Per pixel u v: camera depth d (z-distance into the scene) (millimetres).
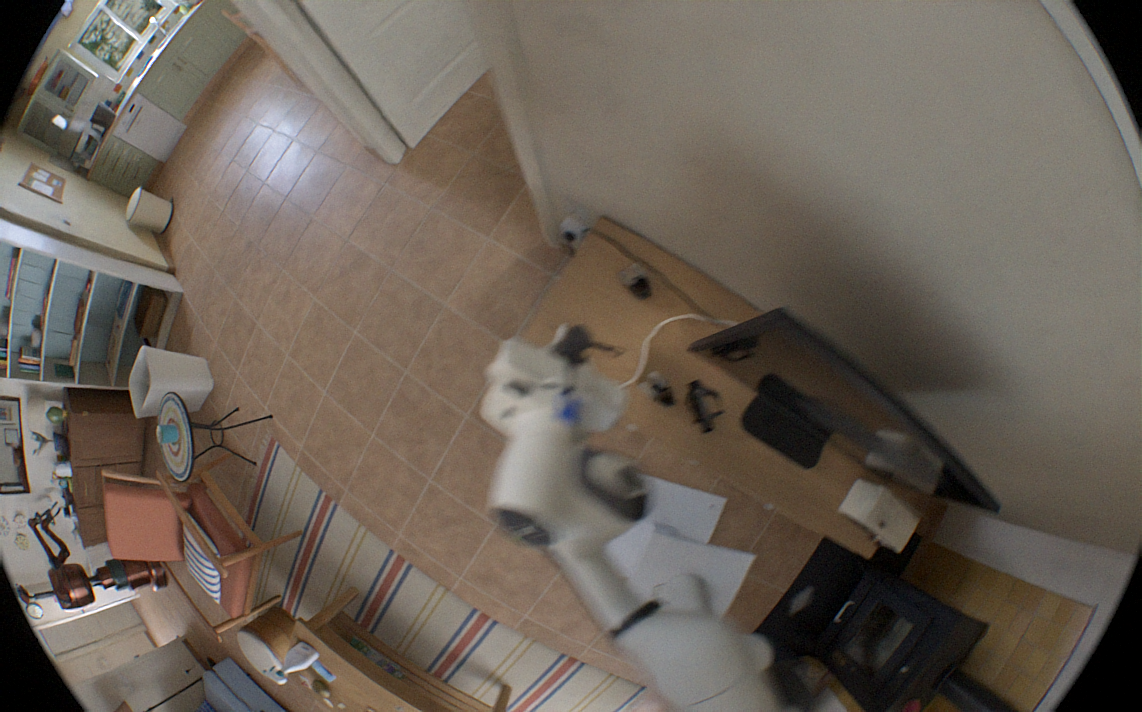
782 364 510
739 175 506
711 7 261
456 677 1282
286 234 1581
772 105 343
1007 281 244
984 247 250
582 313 909
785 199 485
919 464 448
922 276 388
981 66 103
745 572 856
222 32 1528
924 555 1108
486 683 1273
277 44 711
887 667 619
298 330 1515
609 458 395
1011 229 194
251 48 1935
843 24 186
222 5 1286
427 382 1445
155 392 1083
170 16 940
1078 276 117
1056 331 190
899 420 377
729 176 524
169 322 1587
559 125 653
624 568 1307
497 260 1480
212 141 1785
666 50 355
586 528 352
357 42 890
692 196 641
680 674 254
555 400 444
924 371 569
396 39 1022
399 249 1516
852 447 660
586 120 594
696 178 583
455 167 1543
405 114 1365
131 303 1194
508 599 1328
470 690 1269
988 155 165
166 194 1794
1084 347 138
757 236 626
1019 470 446
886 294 491
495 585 1338
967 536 900
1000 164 158
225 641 1342
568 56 450
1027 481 429
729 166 501
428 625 1324
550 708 1238
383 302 1494
